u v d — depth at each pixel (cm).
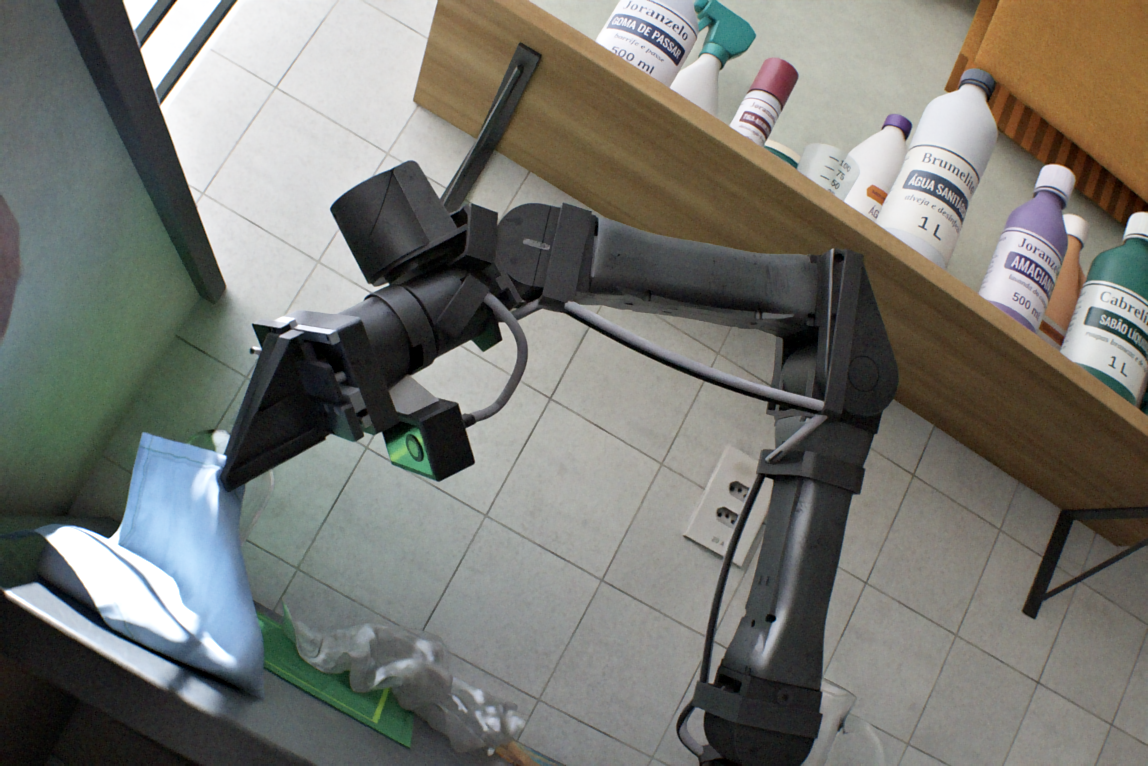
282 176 111.9
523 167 118.5
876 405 72.4
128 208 70.7
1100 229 137.2
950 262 130.1
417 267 68.2
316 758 50.0
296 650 84.4
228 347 107.9
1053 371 96.9
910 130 122.1
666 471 117.0
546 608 111.6
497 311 68.4
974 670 122.5
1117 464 107.6
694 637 114.9
